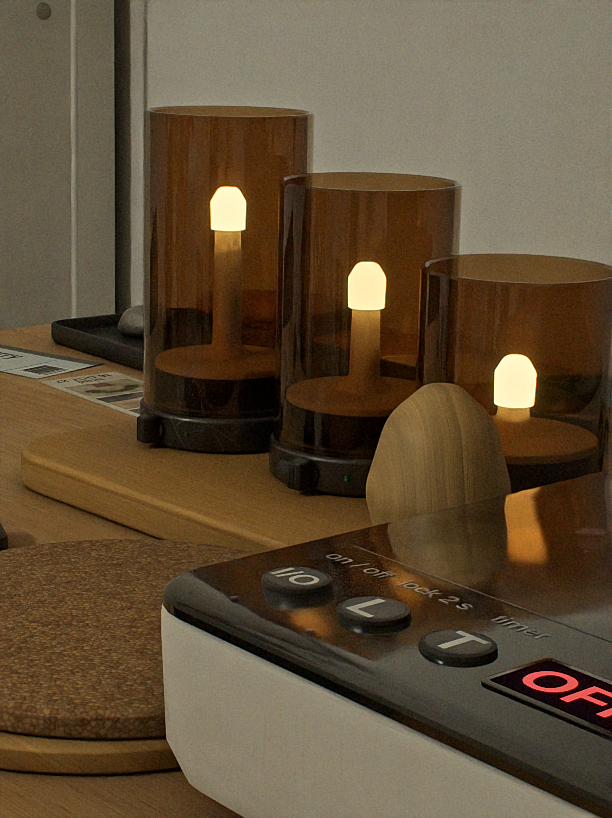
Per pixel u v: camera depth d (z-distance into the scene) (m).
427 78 1.110
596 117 1.013
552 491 0.553
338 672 0.401
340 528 0.665
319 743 0.405
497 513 0.528
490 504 0.537
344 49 1.163
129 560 0.619
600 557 0.488
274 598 0.449
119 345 1.023
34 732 0.491
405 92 1.126
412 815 0.383
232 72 1.254
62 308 1.342
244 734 0.428
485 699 0.388
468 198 1.098
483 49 1.071
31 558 0.619
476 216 1.095
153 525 0.700
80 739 0.491
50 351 1.063
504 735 0.369
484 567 0.478
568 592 0.459
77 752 0.486
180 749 0.452
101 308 1.367
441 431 0.585
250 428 0.765
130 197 1.368
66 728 0.489
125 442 0.784
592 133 1.017
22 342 1.088
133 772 0.490
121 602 0.576
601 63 1.005
